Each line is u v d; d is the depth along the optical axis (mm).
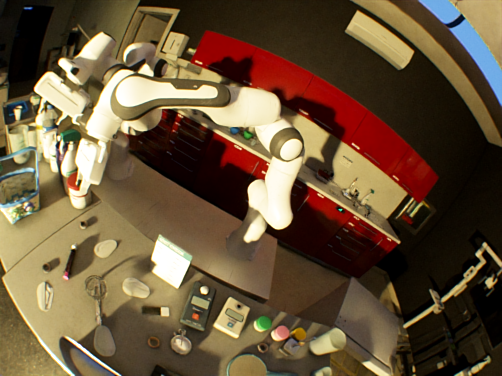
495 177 1101
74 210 426
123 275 381
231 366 312
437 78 1348
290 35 1649
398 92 1613
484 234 1082
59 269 255
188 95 317
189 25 1759
